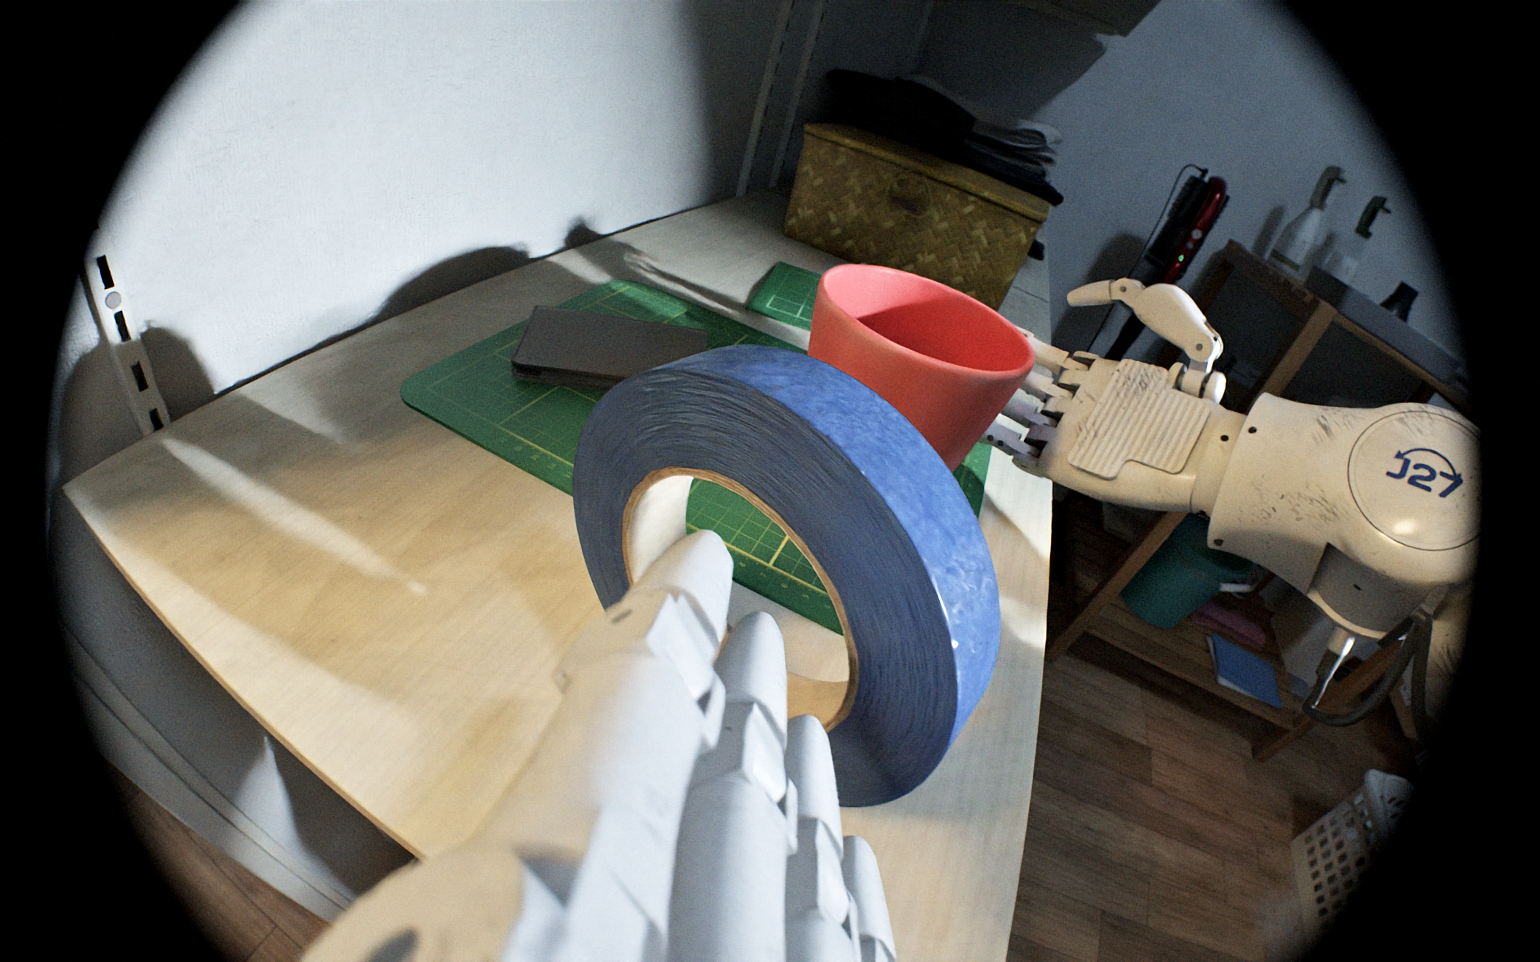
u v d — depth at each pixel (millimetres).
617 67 426
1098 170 1249
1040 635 269
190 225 208
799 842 75
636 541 176
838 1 722
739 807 60
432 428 273
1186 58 1038
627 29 411
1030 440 323
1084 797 1063
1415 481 165
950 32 1212
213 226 219
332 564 204
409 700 176
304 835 453
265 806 393
